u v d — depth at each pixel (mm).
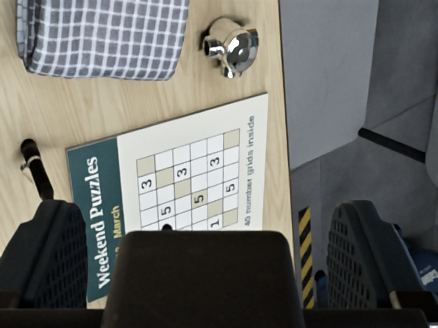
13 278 137
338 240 170
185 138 667
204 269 93
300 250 2062
